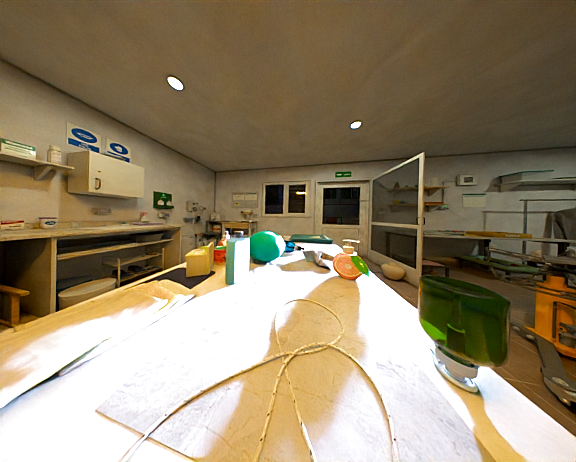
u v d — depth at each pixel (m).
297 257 0.617
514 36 0.755
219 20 0.709
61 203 1.143
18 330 0.197
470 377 0.144
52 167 1.001
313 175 2.637
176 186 2.179
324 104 1.226
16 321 0.771
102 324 0.204
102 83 1.059
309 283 0.375
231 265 0.359
